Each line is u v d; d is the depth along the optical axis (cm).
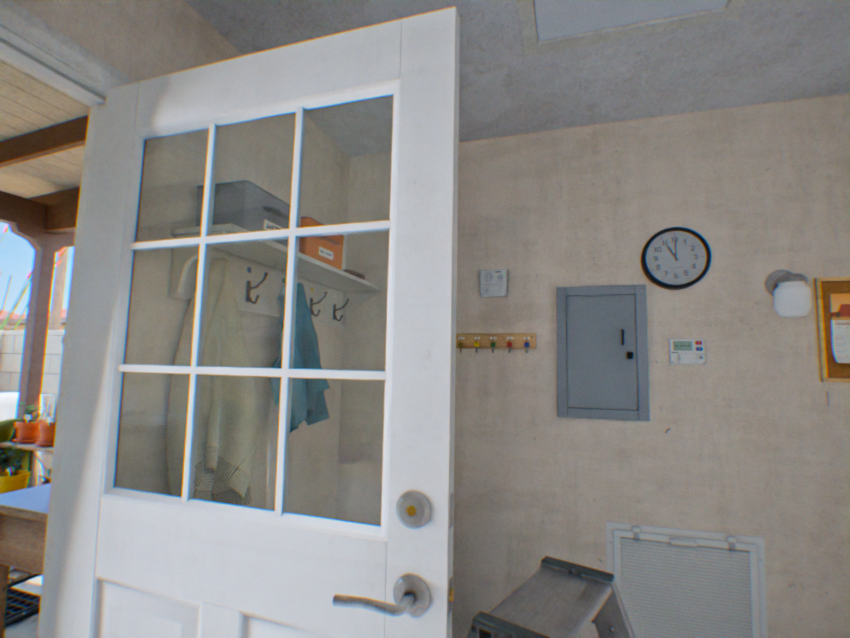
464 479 204.1
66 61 102.7
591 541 185.5
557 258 202.0
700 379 179.8
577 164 203.7
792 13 135.5
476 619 100.0
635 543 180.1
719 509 173.0
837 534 160.8
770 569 165.9
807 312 160.7
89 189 115.1
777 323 173.7
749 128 183.8
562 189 204.6
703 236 184.9
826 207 172.7
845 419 163.8
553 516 191.0
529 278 204.8
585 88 176.4
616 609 118.6
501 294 204.9
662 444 181.4
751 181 181.6
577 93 179.8
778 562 165.4
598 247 197.1
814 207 173.9
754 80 168.2
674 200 189.7
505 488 198.2
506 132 211.4
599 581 121.9
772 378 172.3
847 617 157.2
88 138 119.1
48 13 99.6
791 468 167.3
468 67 165.6
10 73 199.7
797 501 165.6
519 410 200.0
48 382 456.6
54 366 456.3
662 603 174.8
